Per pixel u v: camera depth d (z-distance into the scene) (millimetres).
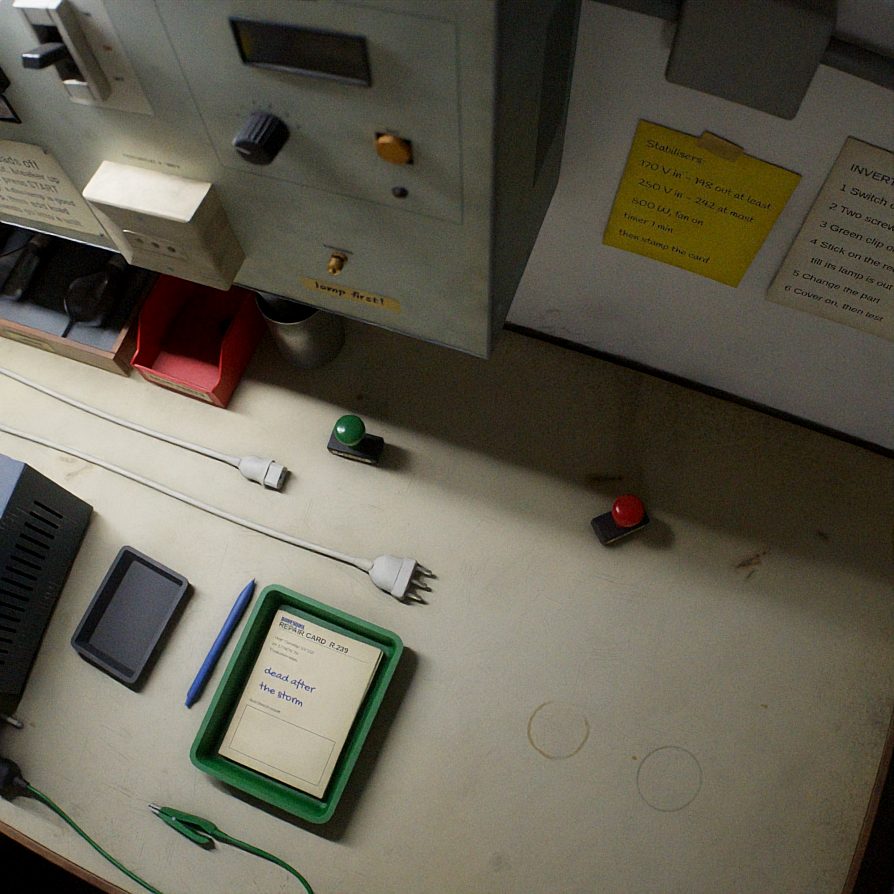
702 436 790
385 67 315
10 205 570
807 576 736
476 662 719
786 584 734
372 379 820
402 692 712
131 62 359
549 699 706
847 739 679
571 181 597
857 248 533
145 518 775
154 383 827
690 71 402
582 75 490
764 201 532
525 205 473
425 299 499
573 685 709
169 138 417
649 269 667
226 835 660
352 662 711
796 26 345
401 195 396
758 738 685
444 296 487
